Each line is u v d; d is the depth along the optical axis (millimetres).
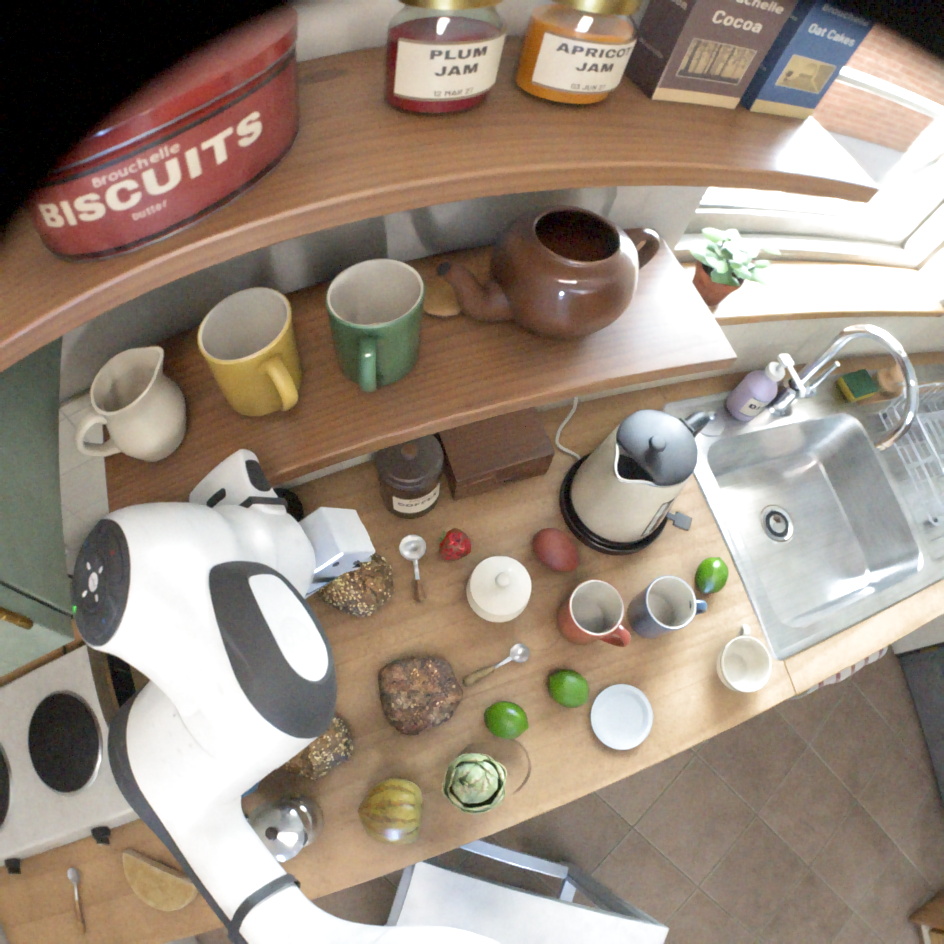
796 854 1940
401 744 887
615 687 956
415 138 252
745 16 220
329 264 505
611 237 514
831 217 884
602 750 948
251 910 318
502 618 907
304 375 503
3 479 267
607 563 1005
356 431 504
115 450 417
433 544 951
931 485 1188
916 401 811
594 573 997
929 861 2055
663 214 604
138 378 415
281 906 336
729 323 879
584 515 955
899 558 1227
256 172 218
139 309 421
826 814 1988
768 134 319
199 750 300
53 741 685
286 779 840
